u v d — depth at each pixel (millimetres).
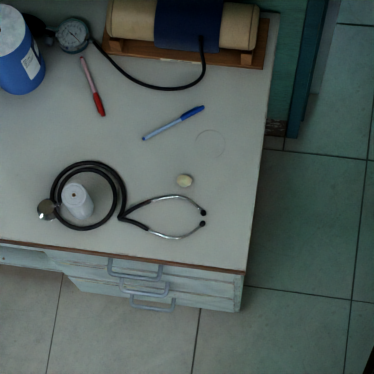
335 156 2746
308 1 1939
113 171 1959
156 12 1896
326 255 2685
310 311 2657
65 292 2748
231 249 1907
